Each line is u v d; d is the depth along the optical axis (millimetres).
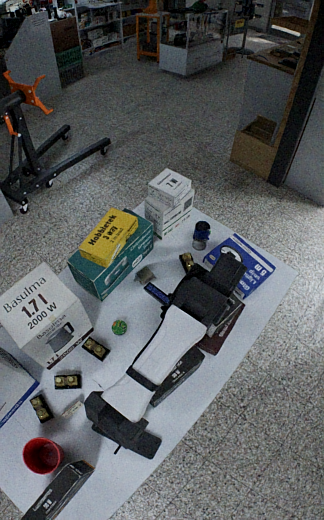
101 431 770
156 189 992
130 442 398
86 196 2332
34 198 2330
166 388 714
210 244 1140
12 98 1719
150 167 2527
